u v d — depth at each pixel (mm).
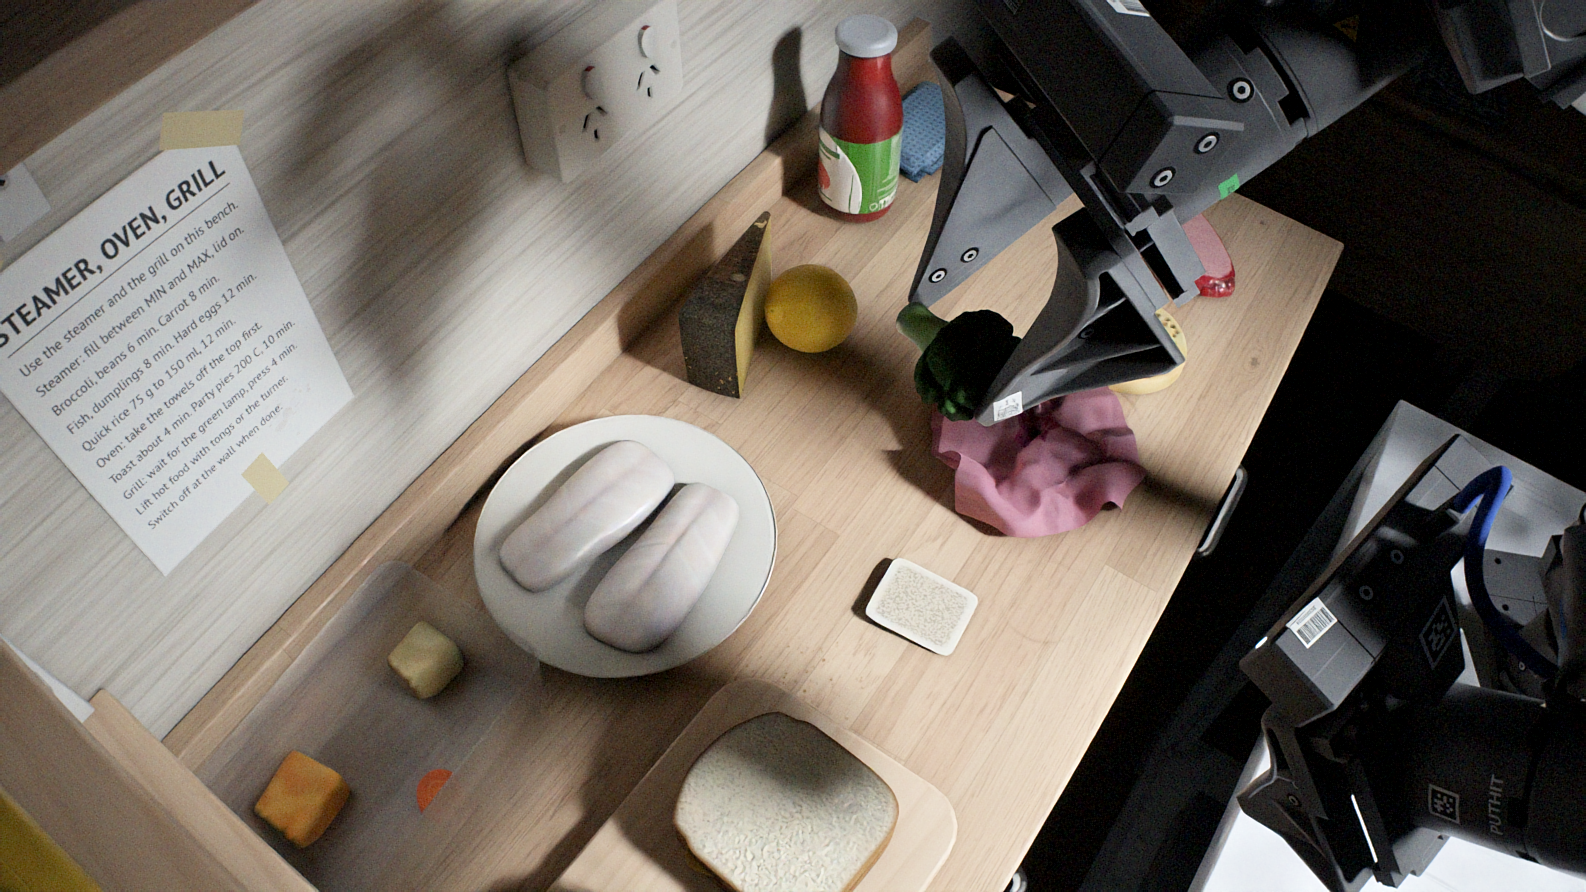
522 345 757
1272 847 657
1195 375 839
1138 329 384
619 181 760
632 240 812
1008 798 649
